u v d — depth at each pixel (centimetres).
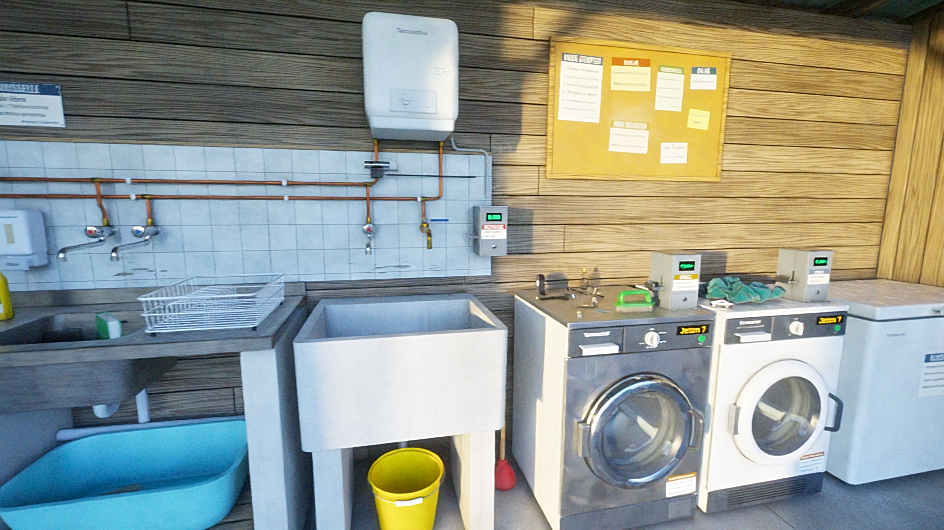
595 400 147.7
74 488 149.3
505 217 178.5
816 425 167.0
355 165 174.7
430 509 152.8
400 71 145.2
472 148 185.6
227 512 141.2
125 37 151.7
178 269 165.6
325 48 166.8
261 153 166.2
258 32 160.8
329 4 164.7
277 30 162.1
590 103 193.3
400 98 146.1
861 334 174.7
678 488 160.9
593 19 189.3
